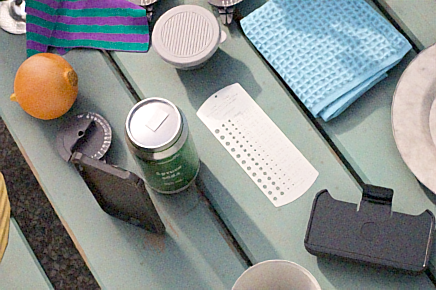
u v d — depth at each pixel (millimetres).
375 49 1058
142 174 1002
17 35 1143
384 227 976
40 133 1084
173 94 1085
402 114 1024
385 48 1058
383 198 983
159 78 1096
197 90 1084
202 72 1093
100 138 1051
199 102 1077
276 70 1073
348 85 1043
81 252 1022
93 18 1135
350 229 980
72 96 1050
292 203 1015
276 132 1051
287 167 1033
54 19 1132
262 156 1041
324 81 1048
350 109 1053
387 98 1054
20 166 1896
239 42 1104
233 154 1046
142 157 940
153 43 1063
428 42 1077
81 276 1786
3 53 1134
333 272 979
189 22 1068
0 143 1923
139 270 1003
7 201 1382
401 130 1016
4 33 1146
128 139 942
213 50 1052
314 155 1035
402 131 1015
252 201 1021
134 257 1010
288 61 1063
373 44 1061
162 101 948
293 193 1019
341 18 1079
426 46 1075
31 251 1351
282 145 1044
